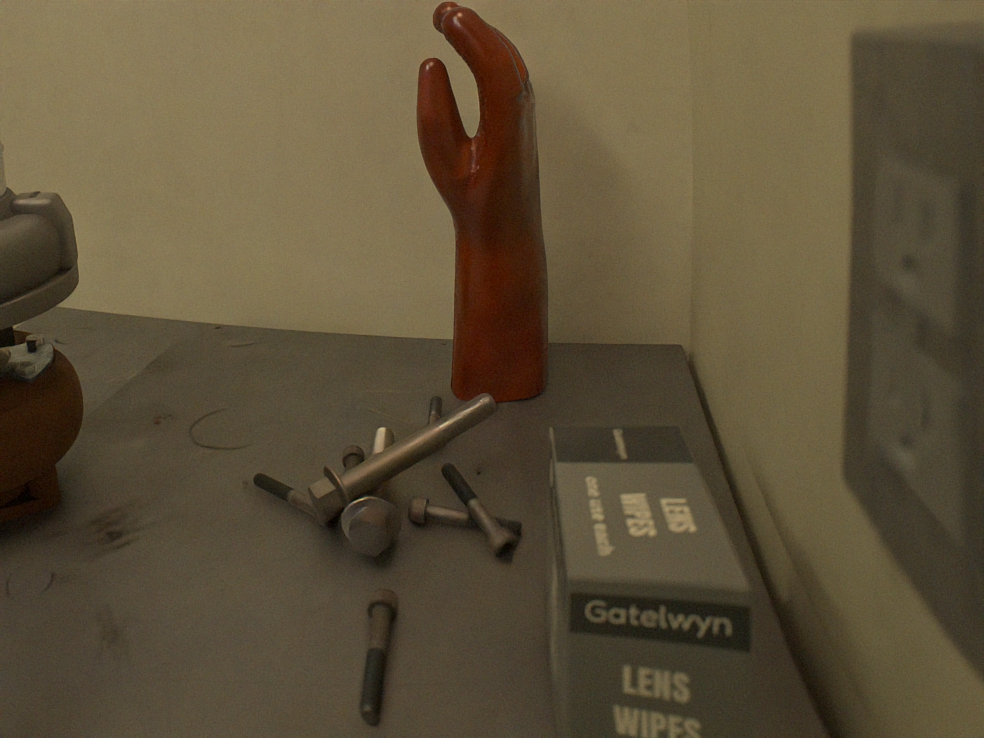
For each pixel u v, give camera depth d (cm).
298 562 40.8
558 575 26.8
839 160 27.9
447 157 55.5
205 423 58.3
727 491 41.9
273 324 79.4
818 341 30.3
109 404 62.2
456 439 52.6
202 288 82.1
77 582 39.8
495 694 30.3
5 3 88.6
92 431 57.7
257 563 40.9
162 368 69.0
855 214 16.0
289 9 75.7
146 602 38.0
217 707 30.9
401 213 73.3
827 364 29.1
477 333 57.3
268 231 78.6
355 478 43.3
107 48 83.8
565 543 25.1
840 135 27.7
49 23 86.5
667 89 63.4
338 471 50.1
